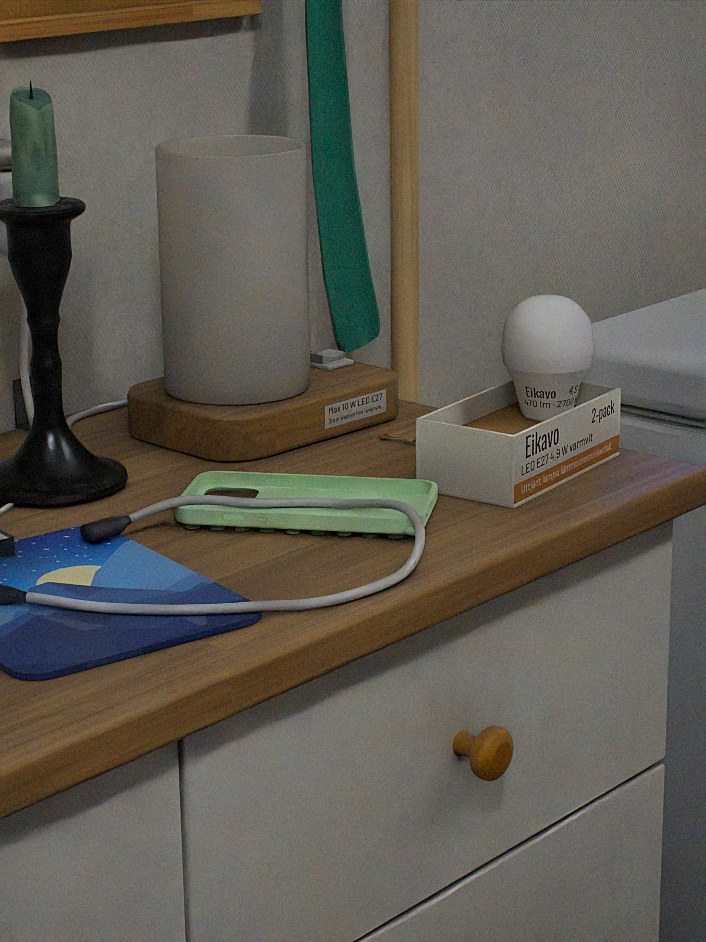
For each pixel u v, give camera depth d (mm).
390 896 1219
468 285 1831
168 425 1408
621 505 1293
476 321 1849
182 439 1401
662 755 1425
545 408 1355
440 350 1818
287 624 1107
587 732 1348
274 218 1371
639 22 1951
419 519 1212
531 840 1325
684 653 1758
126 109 1494
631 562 1349
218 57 1553
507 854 1308
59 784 972
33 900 1002
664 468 1361
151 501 1309
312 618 1115
